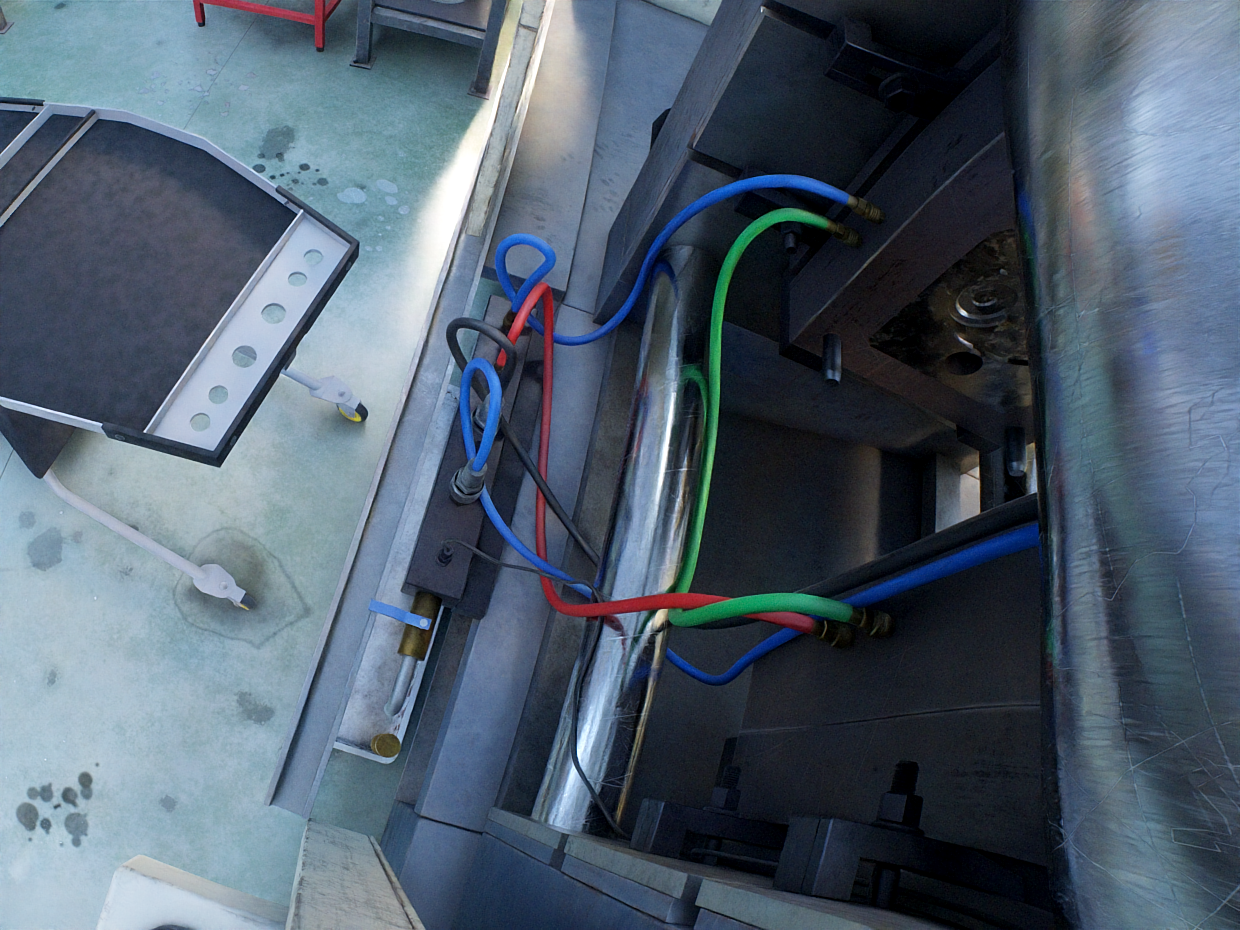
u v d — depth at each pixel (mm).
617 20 1702
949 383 873
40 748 1554
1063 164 287
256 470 1749
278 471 1749
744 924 329
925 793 451
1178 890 186
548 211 1431
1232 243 229
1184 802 189
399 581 1672
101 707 1585
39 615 1643
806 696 691
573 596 1190
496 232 1411
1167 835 189
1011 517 398
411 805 1371
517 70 931
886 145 740
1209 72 259
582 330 1393
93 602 1654
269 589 1667
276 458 1758
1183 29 273
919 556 501
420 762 1441
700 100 919
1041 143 303
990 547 412
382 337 1855
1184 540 205
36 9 2287
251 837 1507
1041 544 262
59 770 1541
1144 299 239
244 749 1563
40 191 1121
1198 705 192
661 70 1642
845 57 633
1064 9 320
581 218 1476
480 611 1193
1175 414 219
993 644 432
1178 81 264
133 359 1027
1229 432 209
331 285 1037
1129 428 228
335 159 2030
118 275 1069
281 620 1647
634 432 1042
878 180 753
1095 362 245
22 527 1704
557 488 1297
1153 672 201
